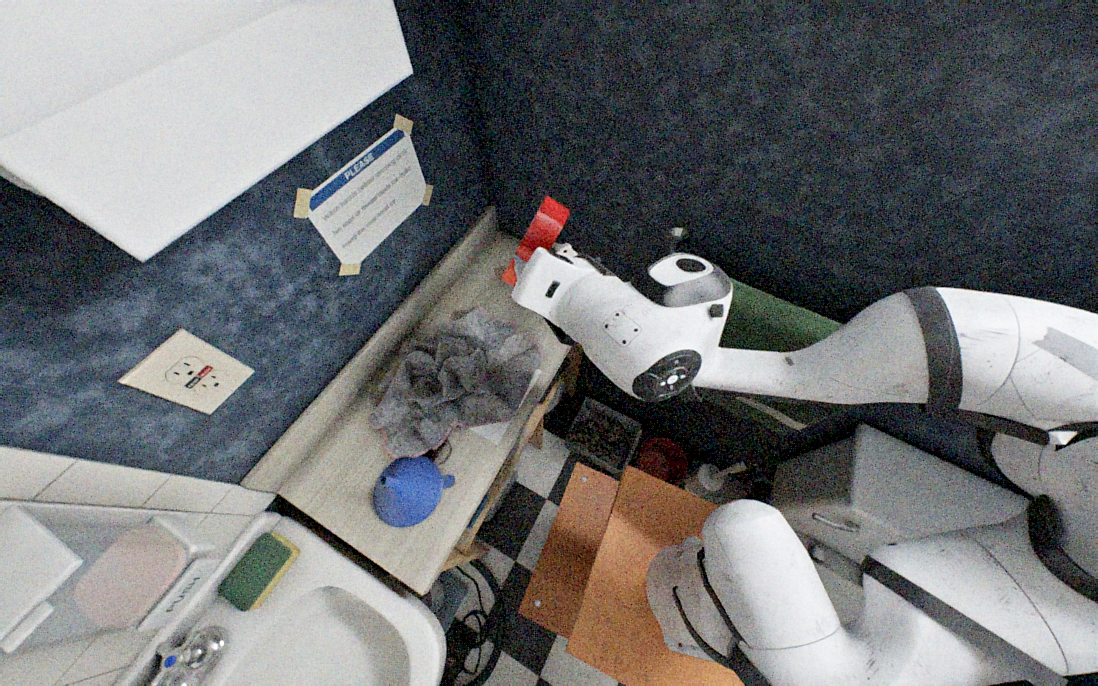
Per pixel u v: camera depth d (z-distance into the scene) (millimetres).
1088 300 462
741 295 617
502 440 692
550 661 1197
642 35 471
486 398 702
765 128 486
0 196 266
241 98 255
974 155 409
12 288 290
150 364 391
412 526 618
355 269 592
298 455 641
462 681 1166
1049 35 325
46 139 191
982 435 404
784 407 794
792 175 514
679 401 1212
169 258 371
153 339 389
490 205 876
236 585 593
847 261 572
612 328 357
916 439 809
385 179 568
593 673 1187
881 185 473
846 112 433
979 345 307
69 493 376
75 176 204
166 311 388
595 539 1358
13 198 272
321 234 510
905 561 360
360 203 546
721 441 1295
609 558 716
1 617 297
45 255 297
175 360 411
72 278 316
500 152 742
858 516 774
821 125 454
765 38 417
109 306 346
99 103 201
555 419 1580
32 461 340
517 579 1300
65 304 319
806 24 392
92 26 188
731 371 447
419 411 668
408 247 686
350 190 521
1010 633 306
